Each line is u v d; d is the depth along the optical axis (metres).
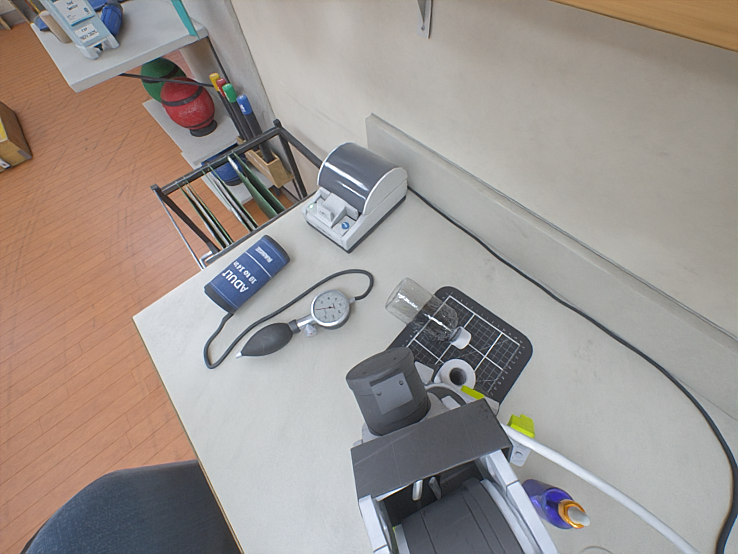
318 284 0.533
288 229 0.608
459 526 0.144
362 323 0.497
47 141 2.133
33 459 1.115
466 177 0.504
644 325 0.406
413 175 0.600
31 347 1.343
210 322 0.520
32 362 1.307
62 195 1.834
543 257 0.469
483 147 0.453
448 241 0.563
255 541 0.369
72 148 2.067
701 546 0.335
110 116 2.227
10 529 1.014
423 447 0.163
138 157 1.958
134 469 0.382
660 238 0.343
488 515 0.143
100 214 1.725
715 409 0.398
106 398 1.204
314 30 0.588
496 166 0.456
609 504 0.359
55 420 1.178
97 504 0.318
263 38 0.767
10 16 3.248
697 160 0.277
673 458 0.376
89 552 0.294
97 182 1.867
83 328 1.369
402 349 0.241
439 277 0.527
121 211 1.723
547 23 0.299
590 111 0.317
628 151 0.314
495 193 0.482
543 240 0.448
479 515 0.145
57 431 1.157
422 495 0.183
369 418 0.216
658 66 0.258
